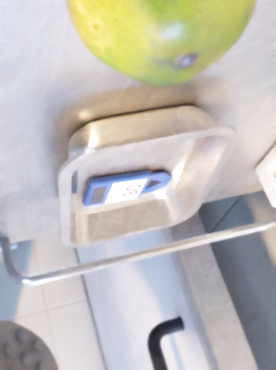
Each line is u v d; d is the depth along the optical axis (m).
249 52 0.300
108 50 0.180
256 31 0.283
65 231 0.380
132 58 0.179
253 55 0.304
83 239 0.422
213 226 1.154
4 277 1.403
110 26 0.169
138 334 0.844
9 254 0.440
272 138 0.427
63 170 0.291
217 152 0.346
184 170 0.408
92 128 0.303
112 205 0.436
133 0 0.160
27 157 0.330
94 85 0.282
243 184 0.511
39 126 0.302
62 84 0.272
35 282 0.433
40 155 0.333
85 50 0.253
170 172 0.416
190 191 0.414
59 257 1.465
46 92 0.274
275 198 0.451
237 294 1.095
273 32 0.289
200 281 0.550
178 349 0.641
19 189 0.368
